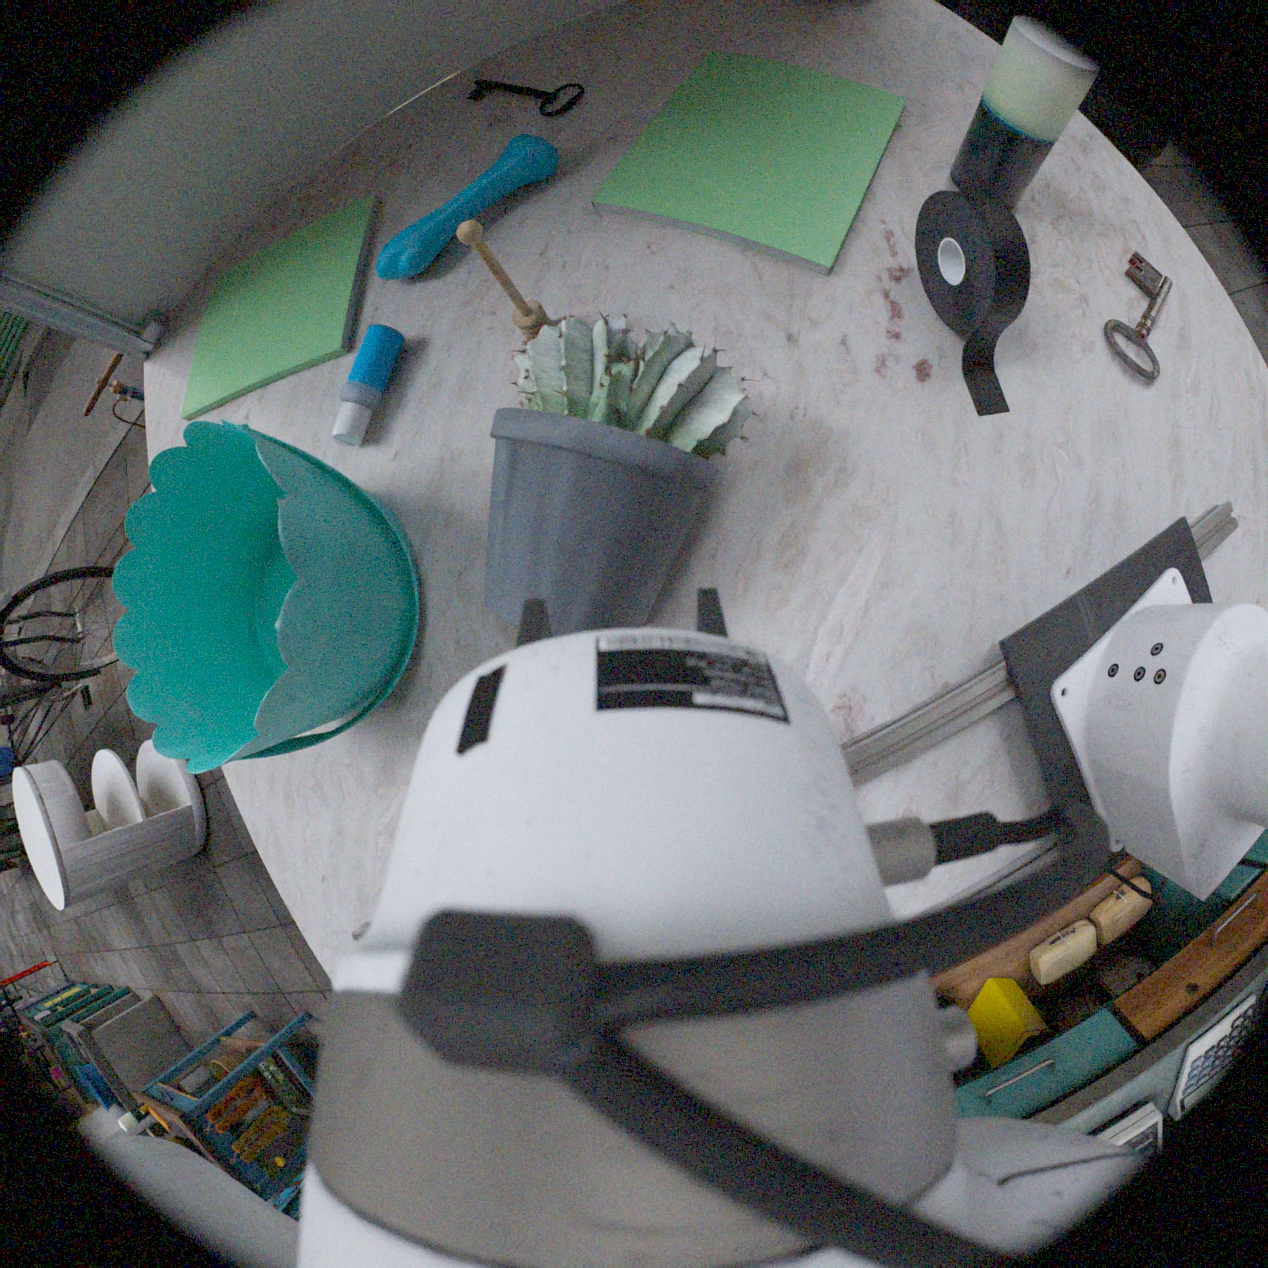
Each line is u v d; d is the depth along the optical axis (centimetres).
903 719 24.3
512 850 5.1
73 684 174.8
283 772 34.0
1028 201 21.4
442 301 30.0
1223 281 68.7
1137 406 21.1
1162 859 15.1
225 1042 130.6
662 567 22.0
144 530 22.7
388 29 21.4
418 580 30.6
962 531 24.5
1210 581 20.4
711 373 19.3
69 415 177.3
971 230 16.8
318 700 23.4
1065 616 21.1
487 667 7.9
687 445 20.4
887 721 25.4
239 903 148.6
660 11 25.4
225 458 24.0
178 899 159.9
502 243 29.0
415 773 7.3
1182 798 13.5
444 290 30.0
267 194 32.4
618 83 26.8
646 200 26.0
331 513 22.5
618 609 21.4
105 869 100.8
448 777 6.4
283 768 34.0
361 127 31.0
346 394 28.3
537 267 28.6
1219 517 18.4
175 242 30.0
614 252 27.6
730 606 27.2
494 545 21.3
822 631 26.3
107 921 186.9
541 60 27.9
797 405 26.0
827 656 26.3
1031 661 21.6
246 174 28.6
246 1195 7.7
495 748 6.3
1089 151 18.9
